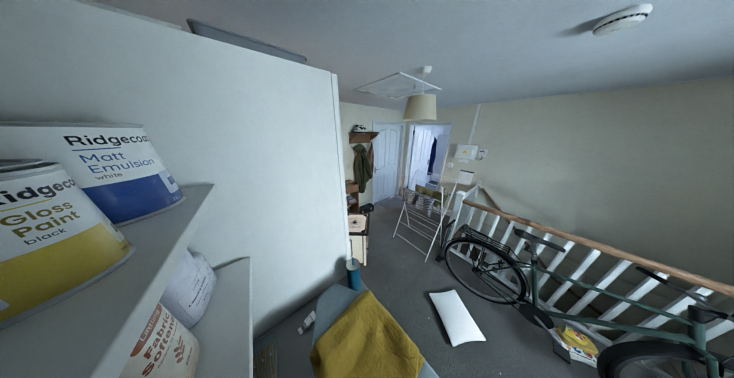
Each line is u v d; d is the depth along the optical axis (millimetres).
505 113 1915
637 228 1401
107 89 254
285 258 578
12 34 201
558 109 1585
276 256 551
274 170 458
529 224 1328
